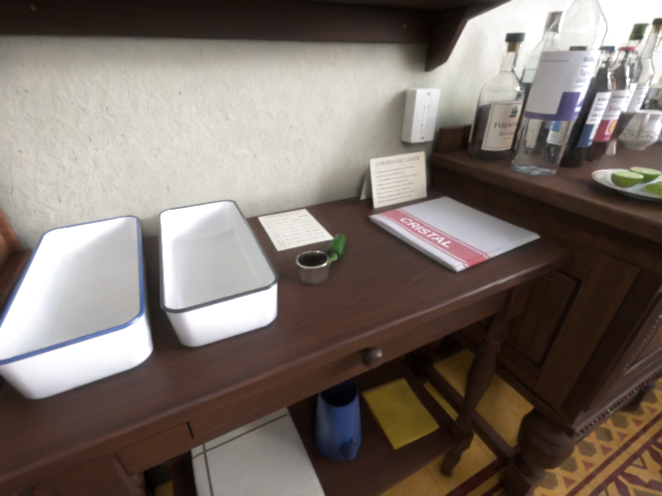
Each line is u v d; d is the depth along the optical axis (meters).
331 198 0.778
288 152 0.678
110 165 0.546
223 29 0.520
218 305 0.348
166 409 0.304
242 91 0.587
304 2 0.554
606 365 0.594
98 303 0.433
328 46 0.619
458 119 0.849
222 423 0.400
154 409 0.304
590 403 0.644
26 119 0.473
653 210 0.503
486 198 0.740
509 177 0.654
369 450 0.827
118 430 0.288
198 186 0.626
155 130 0.553
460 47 0.754
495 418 1.108
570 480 0.944
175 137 0.571
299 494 0.725
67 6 0.431
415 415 0.899
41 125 0.484
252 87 0.591
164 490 0.926
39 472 0.266
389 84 0.713
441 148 0.812
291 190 0.720
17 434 0.284
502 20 0.773
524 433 0.783
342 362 0.456
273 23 0.547
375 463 0.801
